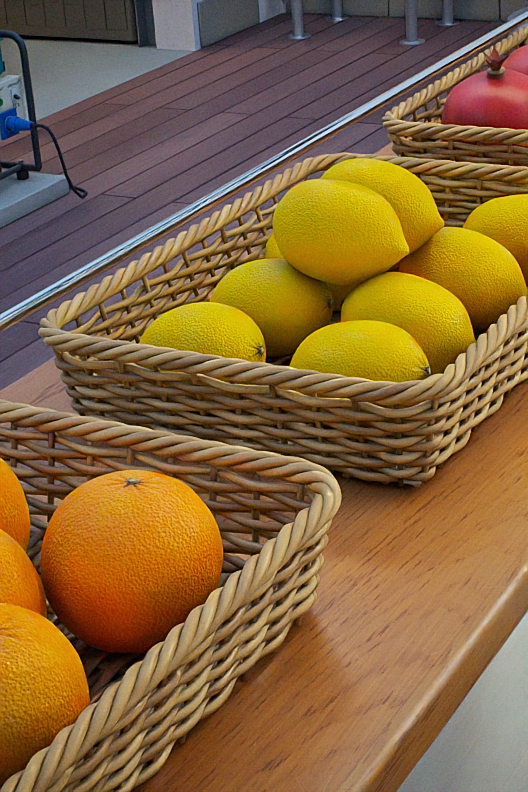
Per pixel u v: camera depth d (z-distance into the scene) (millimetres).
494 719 758
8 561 640
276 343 937
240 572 631
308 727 641
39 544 791
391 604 719
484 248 957
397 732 635
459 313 897
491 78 1222
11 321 940
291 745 631
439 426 795
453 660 677
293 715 649
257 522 724
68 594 656
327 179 925
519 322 848
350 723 641
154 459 749
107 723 552
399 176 951
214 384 829
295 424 821
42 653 573
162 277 980
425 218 949
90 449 764
